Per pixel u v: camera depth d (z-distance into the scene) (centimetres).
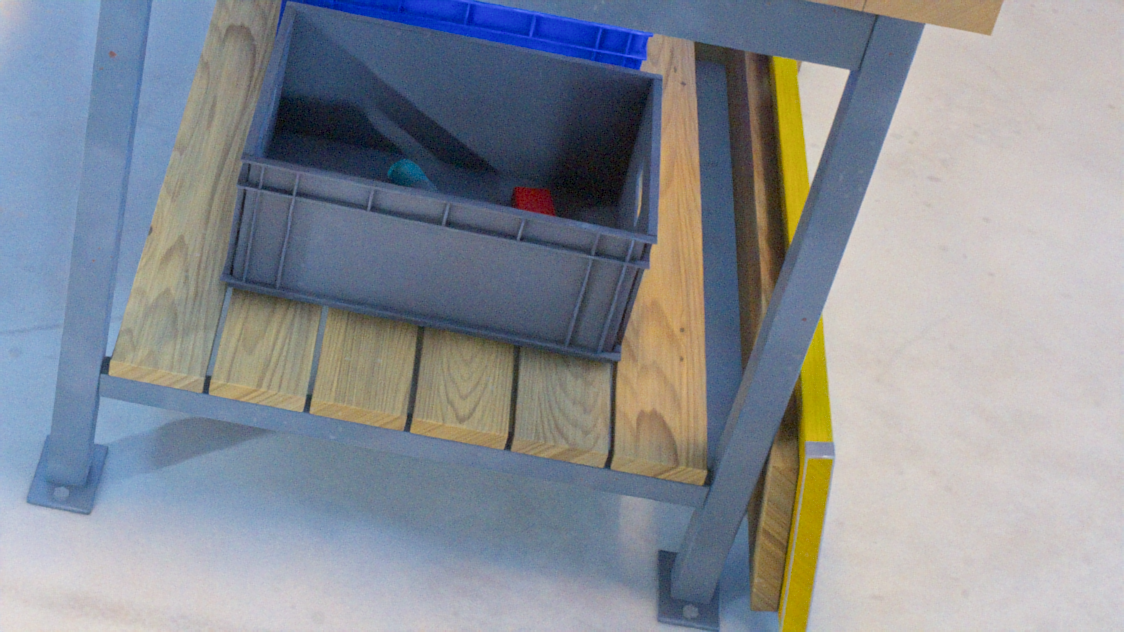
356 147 248.9
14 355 244.6
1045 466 242.1
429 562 224.1
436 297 223.0
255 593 218.9
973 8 172.9
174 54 294.9
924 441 244.3
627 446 213.9
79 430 223.5
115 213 207.4
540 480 235.0
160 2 304.9
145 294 226.8
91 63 291.6
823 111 297.3
